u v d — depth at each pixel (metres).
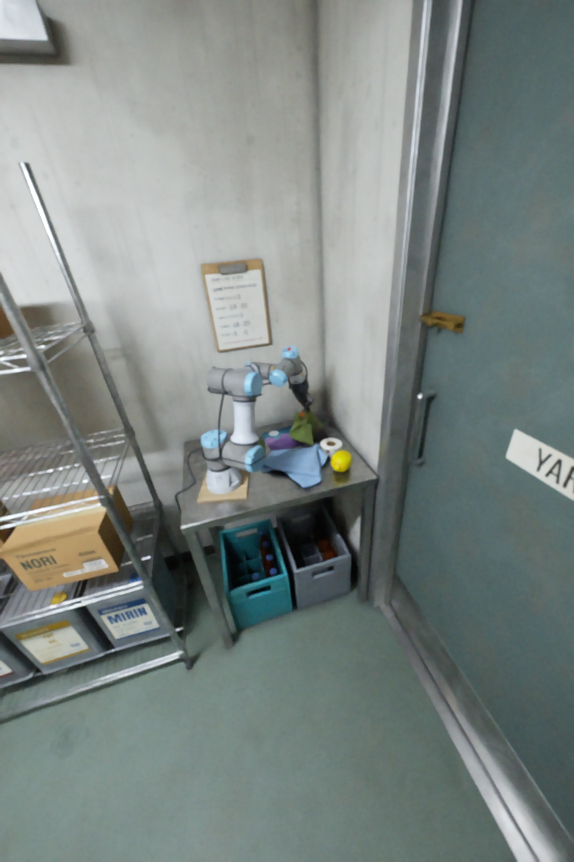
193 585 1.681
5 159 0.898
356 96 0.823
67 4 0.803
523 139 0.534
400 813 0.958
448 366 0.812
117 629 1.239
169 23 0.864
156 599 1.090
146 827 0.973
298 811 0.977
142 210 1.033
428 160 0.676
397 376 0.916
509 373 0.648
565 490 0.585
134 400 1.312
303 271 1.257
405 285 0.793
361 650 1.350
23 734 1.193
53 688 1.317
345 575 1.485
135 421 1.354
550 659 0.693
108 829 0.975
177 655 1.389
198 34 0.887
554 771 0.746
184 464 1.296
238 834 0.947
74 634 1.185
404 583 1.313
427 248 0.762
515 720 0.839
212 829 0.959
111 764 1.102
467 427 0.792
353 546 1.610
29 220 0.970
